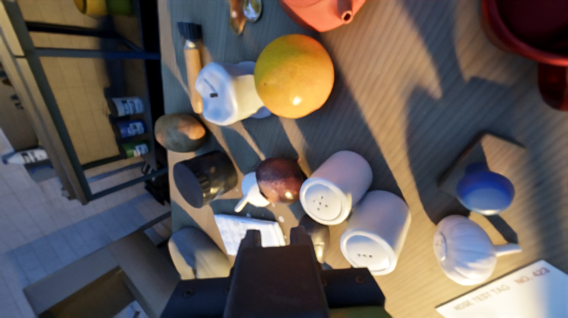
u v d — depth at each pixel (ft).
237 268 0.253
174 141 1.197
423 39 0.576
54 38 4.874
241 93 0.770
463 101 0.577
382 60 0.648
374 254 0.627
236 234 1.490
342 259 1.058
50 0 4.532
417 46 0.589
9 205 5.935
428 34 0.567
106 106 6.452
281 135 0.984
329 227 1.027
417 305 0.906
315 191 0.670
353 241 0.659
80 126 6.216
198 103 1.148
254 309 0.200
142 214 8.769
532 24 0.456
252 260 0.264
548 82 0.446
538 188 0.557
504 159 0.530
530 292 0.649
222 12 0.917
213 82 0.791
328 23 0.582
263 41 0.856
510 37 0.320
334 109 0.793
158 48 5.627
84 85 5.767
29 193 6.146
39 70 3.877
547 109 0.498
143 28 5.676
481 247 0.544
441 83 0.589
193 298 0.294
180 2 1.035
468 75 0.552
